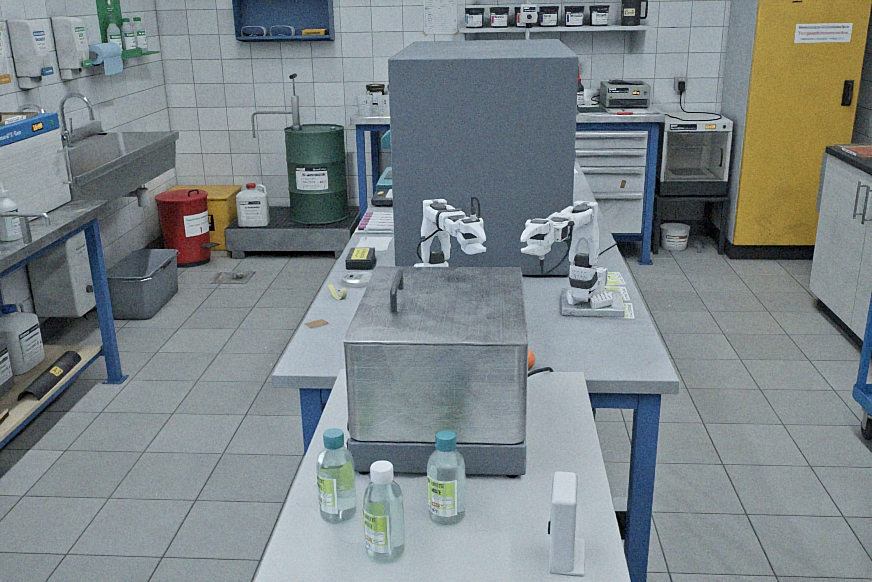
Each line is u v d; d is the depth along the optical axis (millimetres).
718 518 2677
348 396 1212
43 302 4002
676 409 3365
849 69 4705
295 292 4751
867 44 5028
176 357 3935
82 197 3609
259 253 5469
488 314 1263
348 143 5656
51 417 3399
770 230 5042
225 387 3627
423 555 1076
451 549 1087
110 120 4819
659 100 5419
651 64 5348
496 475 1249
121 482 2941
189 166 5788
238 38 5305
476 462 1225
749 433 3176
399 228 2192
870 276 3684
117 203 4916
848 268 3914
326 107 5585
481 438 1212
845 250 3949
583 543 1084
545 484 1224
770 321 4217
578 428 1377
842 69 4708
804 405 3377
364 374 1190
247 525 2688
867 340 3038
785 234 5044
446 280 1413
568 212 1809
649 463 1716
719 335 4062
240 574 2462
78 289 4007
